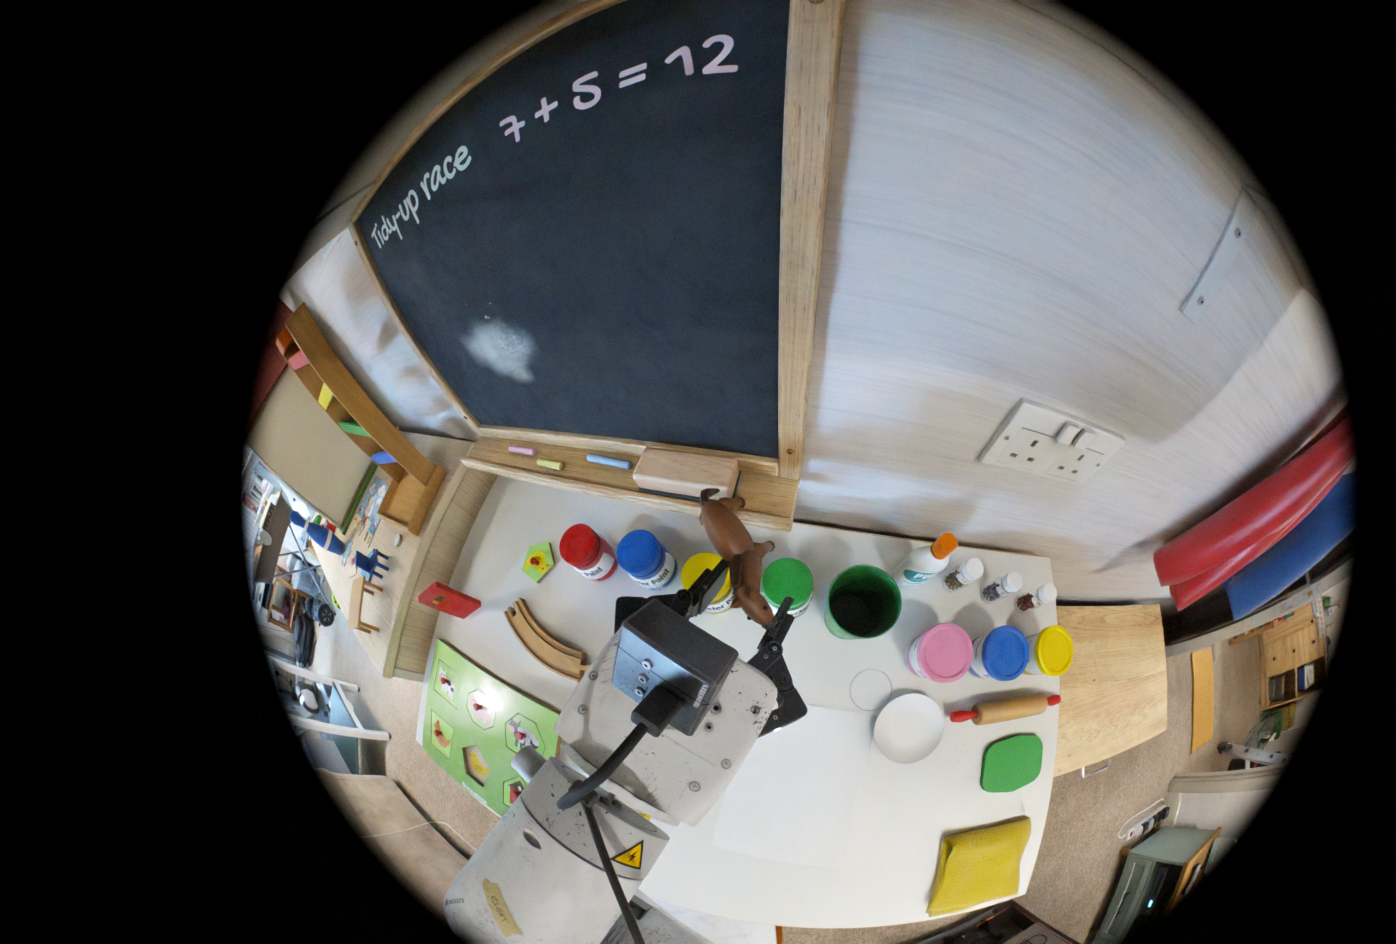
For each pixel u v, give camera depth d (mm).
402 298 141
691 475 315
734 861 209
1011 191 103
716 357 237
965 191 112
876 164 112
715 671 101
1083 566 493
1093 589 608
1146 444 217
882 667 345
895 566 411
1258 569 218
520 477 345
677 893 171
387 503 296
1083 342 166
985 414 252
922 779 271
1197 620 786
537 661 308
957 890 165
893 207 132
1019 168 89
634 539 334
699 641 111
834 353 232
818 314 205
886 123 89
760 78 68
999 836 202
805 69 61
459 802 429
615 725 117
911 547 426
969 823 231
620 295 190
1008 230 124
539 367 255
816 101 76
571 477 346
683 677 98
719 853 214
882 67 60
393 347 210
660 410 299
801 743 296
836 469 360
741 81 70
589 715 116
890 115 85
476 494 415
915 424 280
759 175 119
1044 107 51
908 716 310
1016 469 290
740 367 244
